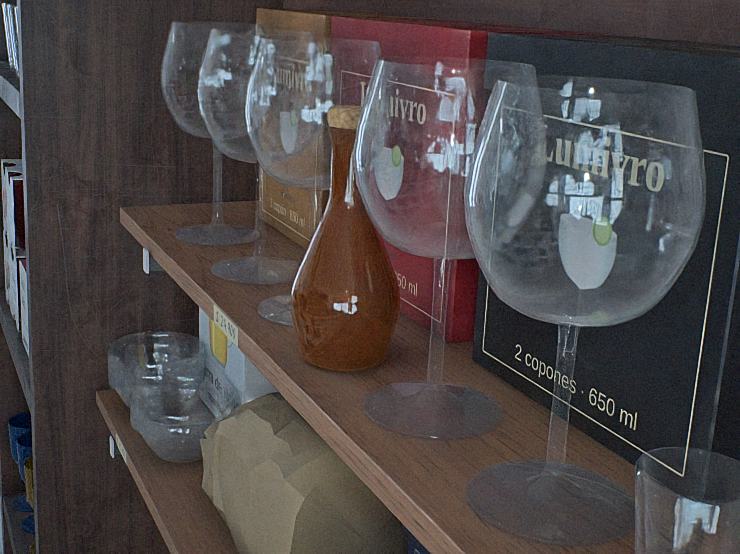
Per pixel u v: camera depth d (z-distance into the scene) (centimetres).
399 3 102.5
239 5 130.3
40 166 125.0
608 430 56.4
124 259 132.8
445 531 47.3
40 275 128.6
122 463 140.4
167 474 111.7
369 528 87.0
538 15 80.8
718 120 46.6
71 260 129.8
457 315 72.2
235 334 75.0
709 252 48.2
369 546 87.4
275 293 82.8
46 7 120.4
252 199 138.2
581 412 58.5
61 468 136.7
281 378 66.4
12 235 159.3
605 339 56.0
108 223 130.6
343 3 115.0
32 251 127.4
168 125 130.5
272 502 85.3
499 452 55.7
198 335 140.2
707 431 49.4
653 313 52.2
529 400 63.1
